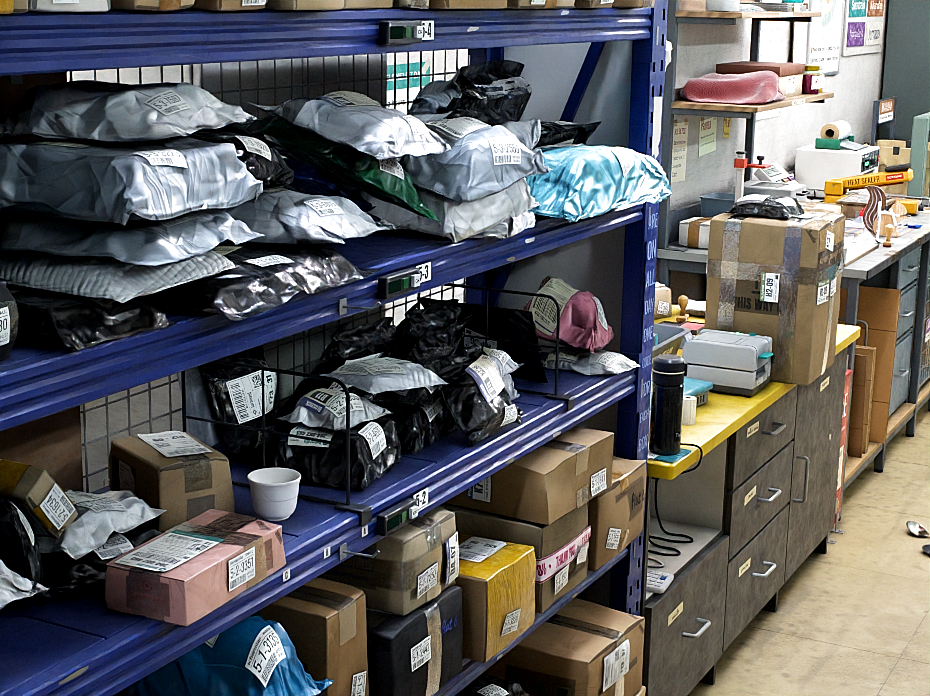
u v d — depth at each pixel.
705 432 3.513
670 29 5.093
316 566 2.130
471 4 2.263
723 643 3.890
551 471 2.742
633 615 3.186
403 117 2.198
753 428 3.885
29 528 1.792
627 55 3.103
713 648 3.816
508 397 2.617
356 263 2.192
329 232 2.057
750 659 4.070
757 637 4.210
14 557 1.789
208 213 1.838
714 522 3.824
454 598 2.474
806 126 6.895
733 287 3.975
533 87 3.214
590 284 3.241
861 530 5.066
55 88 1.802
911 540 4.980
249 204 2.068
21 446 2.153
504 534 2.761
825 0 6.897
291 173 2.051
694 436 3.480
